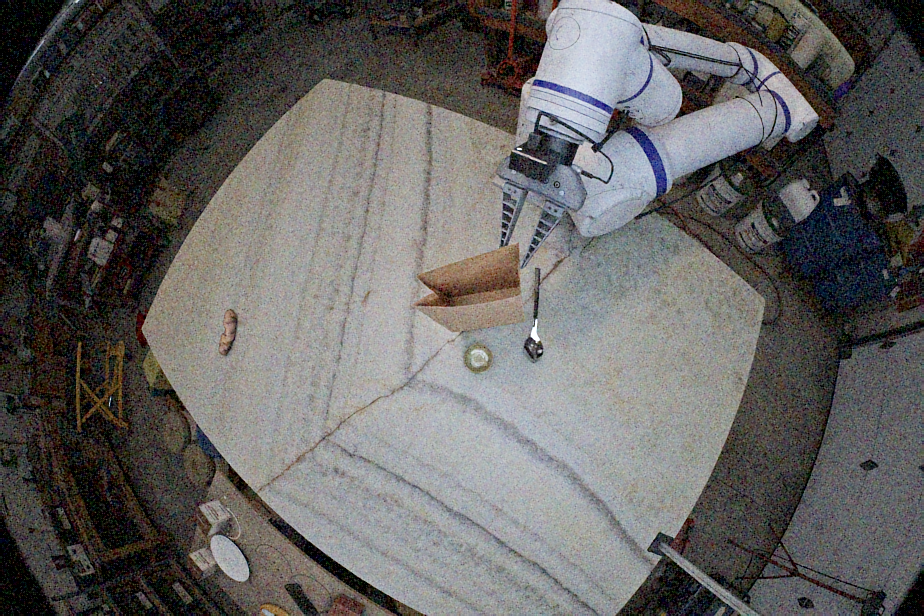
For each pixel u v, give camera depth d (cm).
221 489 70.1
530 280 73.0
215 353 70.2
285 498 61.3
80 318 166.7
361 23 239.7
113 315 164.8
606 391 66.7
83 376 149.7
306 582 63.5
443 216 77.4
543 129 30.2
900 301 73.5
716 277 72.6
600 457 63.2
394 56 214.2
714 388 65.6
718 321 69.6
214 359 69.8
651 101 28.8
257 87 219.6
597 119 26.8
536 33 151.5
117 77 135.1
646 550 56.5
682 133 43.0
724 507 126.7
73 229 102.9
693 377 66.5
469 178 80.1
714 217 170.5
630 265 73.6
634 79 24.9
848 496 71.9
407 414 66.5
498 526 60.1
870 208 66.7
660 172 45.3
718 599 77.5
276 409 66.8
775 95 33.2
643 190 46.9
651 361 67.9
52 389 93.2
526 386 67.5
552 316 71.0
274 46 244.9
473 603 54.8
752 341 67.9
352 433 65.6
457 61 208.4
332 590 63.3
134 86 163.4
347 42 228.1
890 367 75.4
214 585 113.3
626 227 76.1
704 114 41.3
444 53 212.4
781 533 113.8
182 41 206.1
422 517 60.9
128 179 161.6
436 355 69.5
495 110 191.3
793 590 65.9
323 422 66.1
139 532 98.3
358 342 70.4
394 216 77.8
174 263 78.0
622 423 64.8
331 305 72.6
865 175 121.3
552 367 68.3
